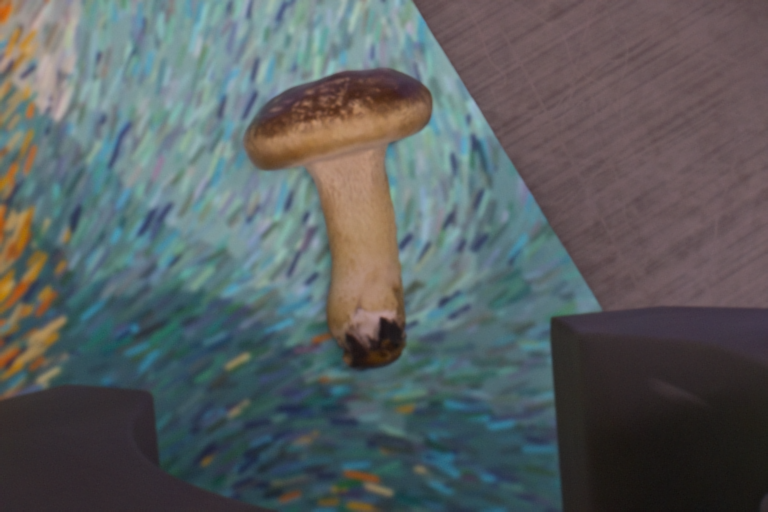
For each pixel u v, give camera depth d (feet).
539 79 1.298
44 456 0.389
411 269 1.248
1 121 1.293
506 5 1.317
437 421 1.214
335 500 1.199
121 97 1.296
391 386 1.222
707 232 1.257
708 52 1.300
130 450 0.383
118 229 1.264
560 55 1.303
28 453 0.394
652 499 0.470
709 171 1.271
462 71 1.302
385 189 1.216
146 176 1.276
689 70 1.296
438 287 1.243
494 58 1.304
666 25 1.307
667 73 1.296
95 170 1.279
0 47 1.311
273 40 1.306
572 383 0.522
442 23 1.314
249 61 1.301
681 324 0.490
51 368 1.234
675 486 0.459
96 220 1.267
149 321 1.243
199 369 1.231
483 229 1.255
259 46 1.304
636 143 1.280
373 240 1.200
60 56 1.307
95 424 0.419
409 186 1.267
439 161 1.272
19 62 1.307
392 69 1.224
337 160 1.202
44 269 1.257
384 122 1.182
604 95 1.292
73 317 1.245
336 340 1.234
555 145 1.281
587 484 0.504
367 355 1.178
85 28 1.314
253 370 1.229
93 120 1.291
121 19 1.315
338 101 1.180
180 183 1.273
